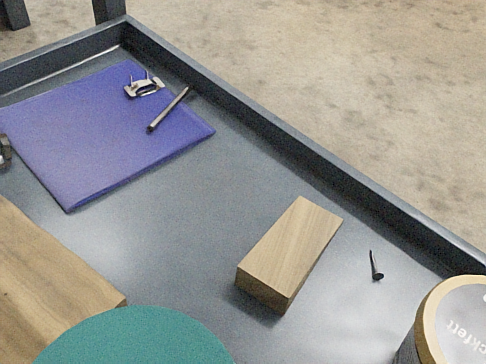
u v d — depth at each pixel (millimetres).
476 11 1079
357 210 496
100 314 149
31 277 356
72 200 459
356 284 440
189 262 438
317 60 917
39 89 567
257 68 884
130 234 451
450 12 1069
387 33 997
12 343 326
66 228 449
